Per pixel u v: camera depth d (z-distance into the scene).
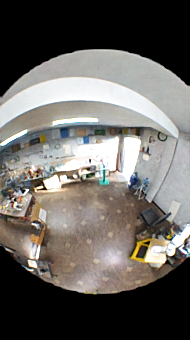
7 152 1.402
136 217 1.711
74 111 0.477
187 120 0.267
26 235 0.741
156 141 1.648
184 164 0.934
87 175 3.692
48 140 2.282
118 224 1.593
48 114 0.384
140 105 0.396
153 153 1.875
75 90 0.231
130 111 0.455
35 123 0.860
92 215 1.877
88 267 0.533
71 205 2.154
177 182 1.176
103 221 1.703
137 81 0.167
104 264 0.622
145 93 0.281
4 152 1.182
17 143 1.598
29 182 2.114
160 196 1.759
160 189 1.766
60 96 0.224
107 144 3.323
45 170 2.562
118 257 0.764
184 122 0.364
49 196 2.385
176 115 0.357
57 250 0.787
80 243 1.103
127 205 2.155
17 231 0.635
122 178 3.589
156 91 0.189
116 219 1.740
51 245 0.856
